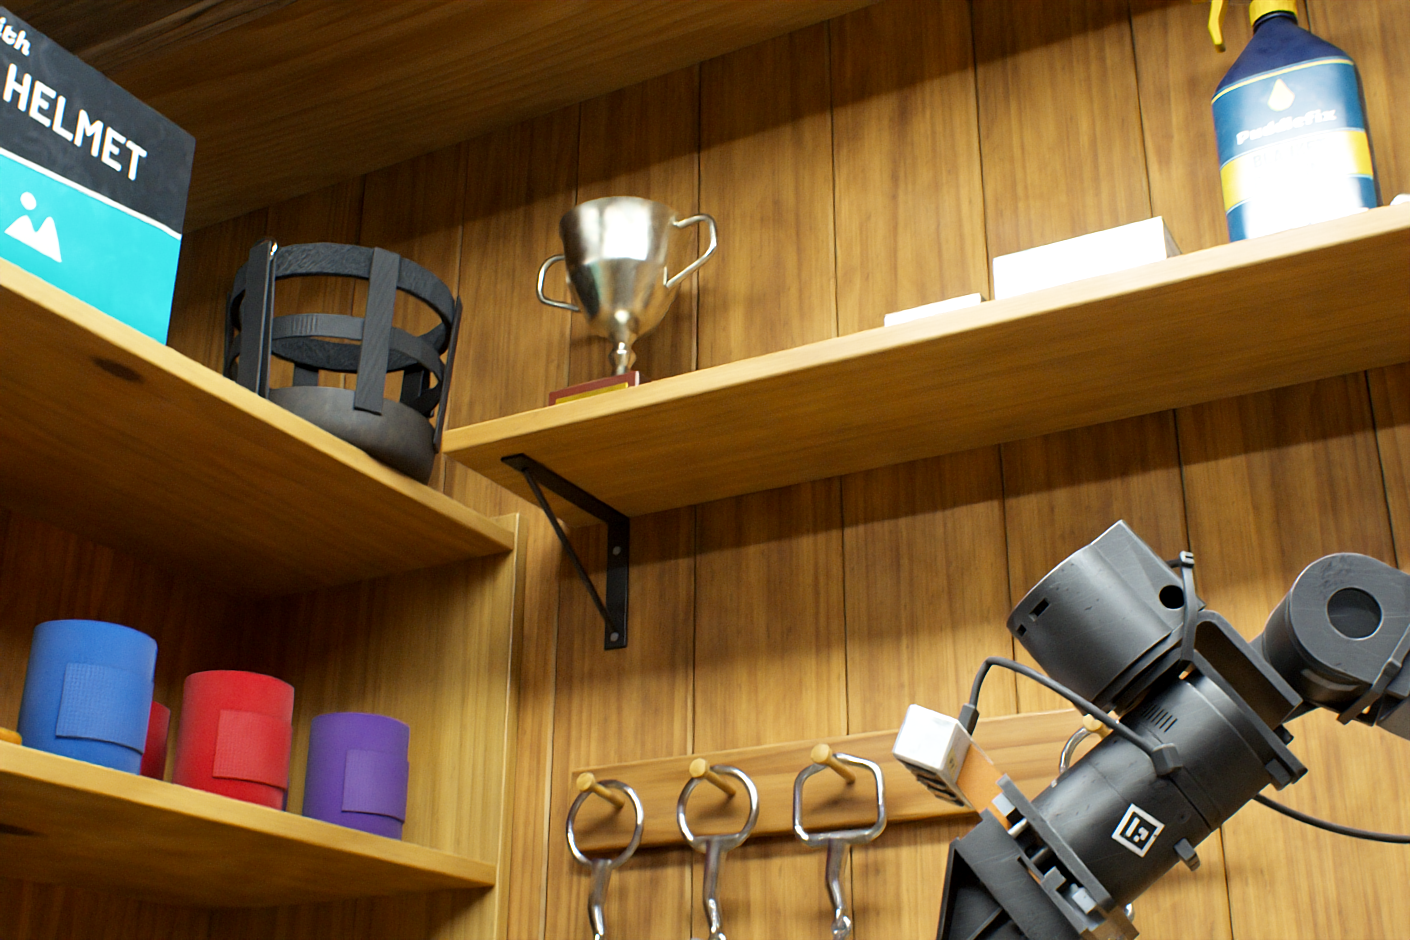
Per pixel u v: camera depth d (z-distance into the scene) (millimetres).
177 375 1182
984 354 1190
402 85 1679
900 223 1462
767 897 1301
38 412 1239
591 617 1475
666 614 1438
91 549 1497
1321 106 1163
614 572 1474
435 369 1424
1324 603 748
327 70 1656
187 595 1590
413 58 1638
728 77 1620
